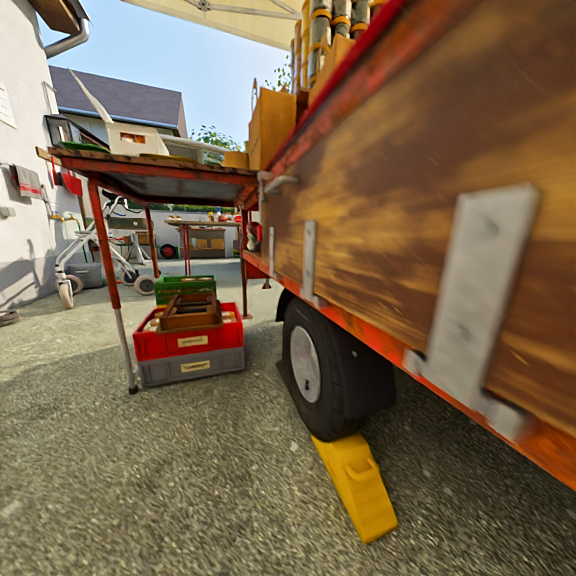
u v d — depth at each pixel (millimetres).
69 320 1483
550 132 106
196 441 623
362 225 244
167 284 1073
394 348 238
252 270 1450
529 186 115
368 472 456
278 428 670
